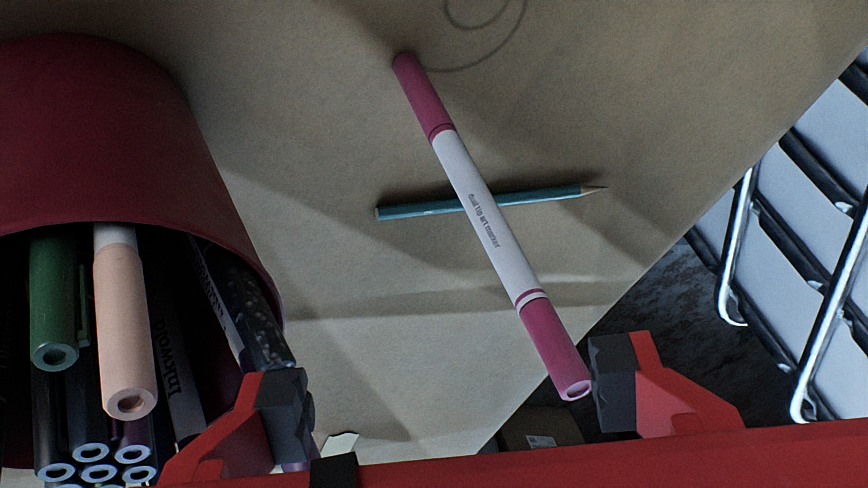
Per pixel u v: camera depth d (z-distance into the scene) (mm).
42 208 237
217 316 315
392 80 394
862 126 957
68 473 246
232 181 406
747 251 1330
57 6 317
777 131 527
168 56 347
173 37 341
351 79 386
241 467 194
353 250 470
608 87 445
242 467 194
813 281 1133
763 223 1206
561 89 434
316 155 411
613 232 540
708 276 2437
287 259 458
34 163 254
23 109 278
